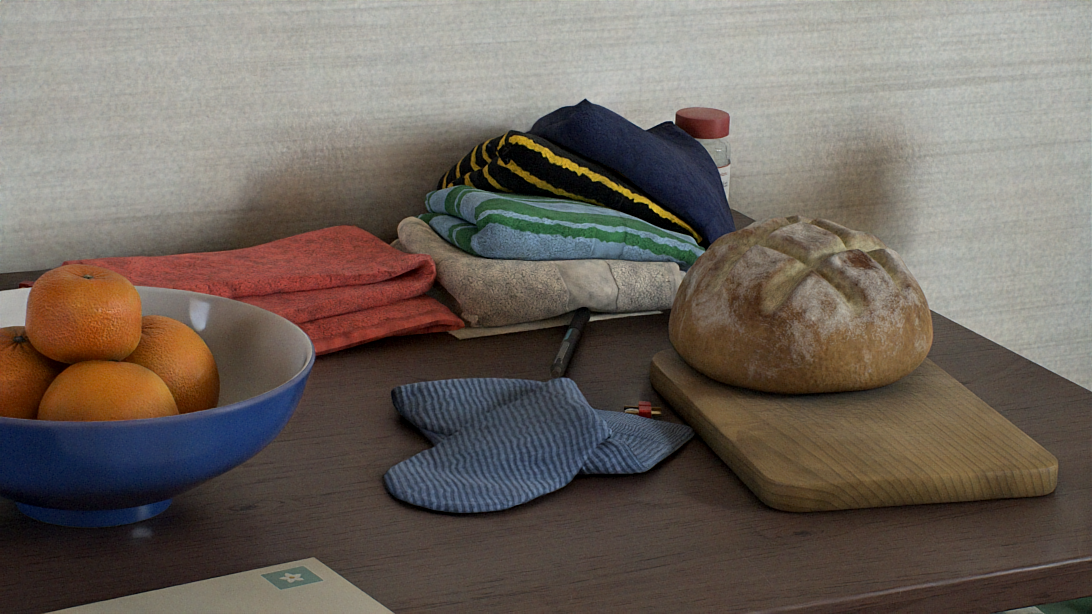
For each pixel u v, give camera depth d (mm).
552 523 1464
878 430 1577
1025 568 1433
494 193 1885
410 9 1970
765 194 2151
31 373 1429
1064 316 2320
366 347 1746
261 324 1524
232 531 1435
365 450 1562
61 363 1443
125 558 1394
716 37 2091
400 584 1376
